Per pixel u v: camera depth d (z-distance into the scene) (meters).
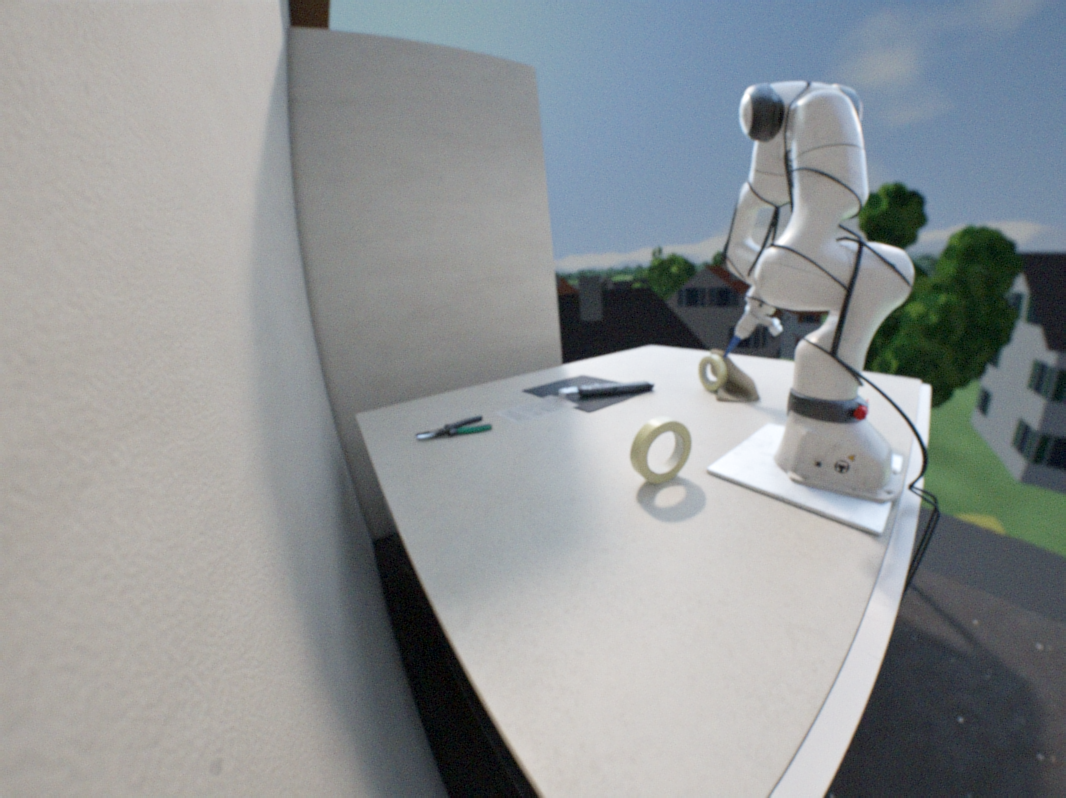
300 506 0.432
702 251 10.796
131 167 0.128
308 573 0.362
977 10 2.904
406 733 0.501
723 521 0.450
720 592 0.333
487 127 1.439
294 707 0.184
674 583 0.359
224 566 0.176
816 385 0.468
